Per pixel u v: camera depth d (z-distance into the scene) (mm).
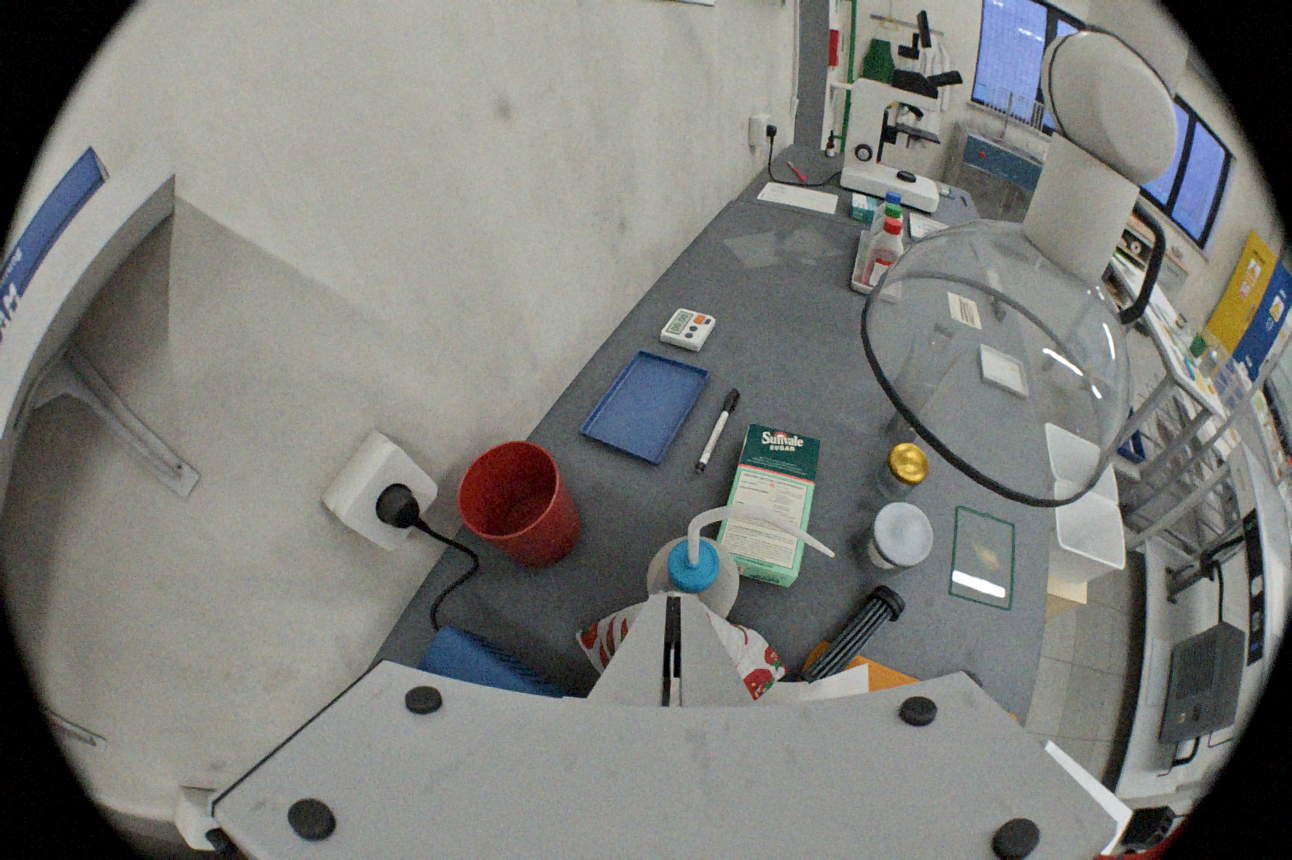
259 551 229
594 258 542
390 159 235
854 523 429
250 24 69
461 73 242
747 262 755
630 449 518
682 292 710
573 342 574
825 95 1767
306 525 273
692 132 642
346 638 334
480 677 277
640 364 606
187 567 161
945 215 893
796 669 346
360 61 163
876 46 2031
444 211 305
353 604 338
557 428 554
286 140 152
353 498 277
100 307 70
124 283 84
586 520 469
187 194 105
